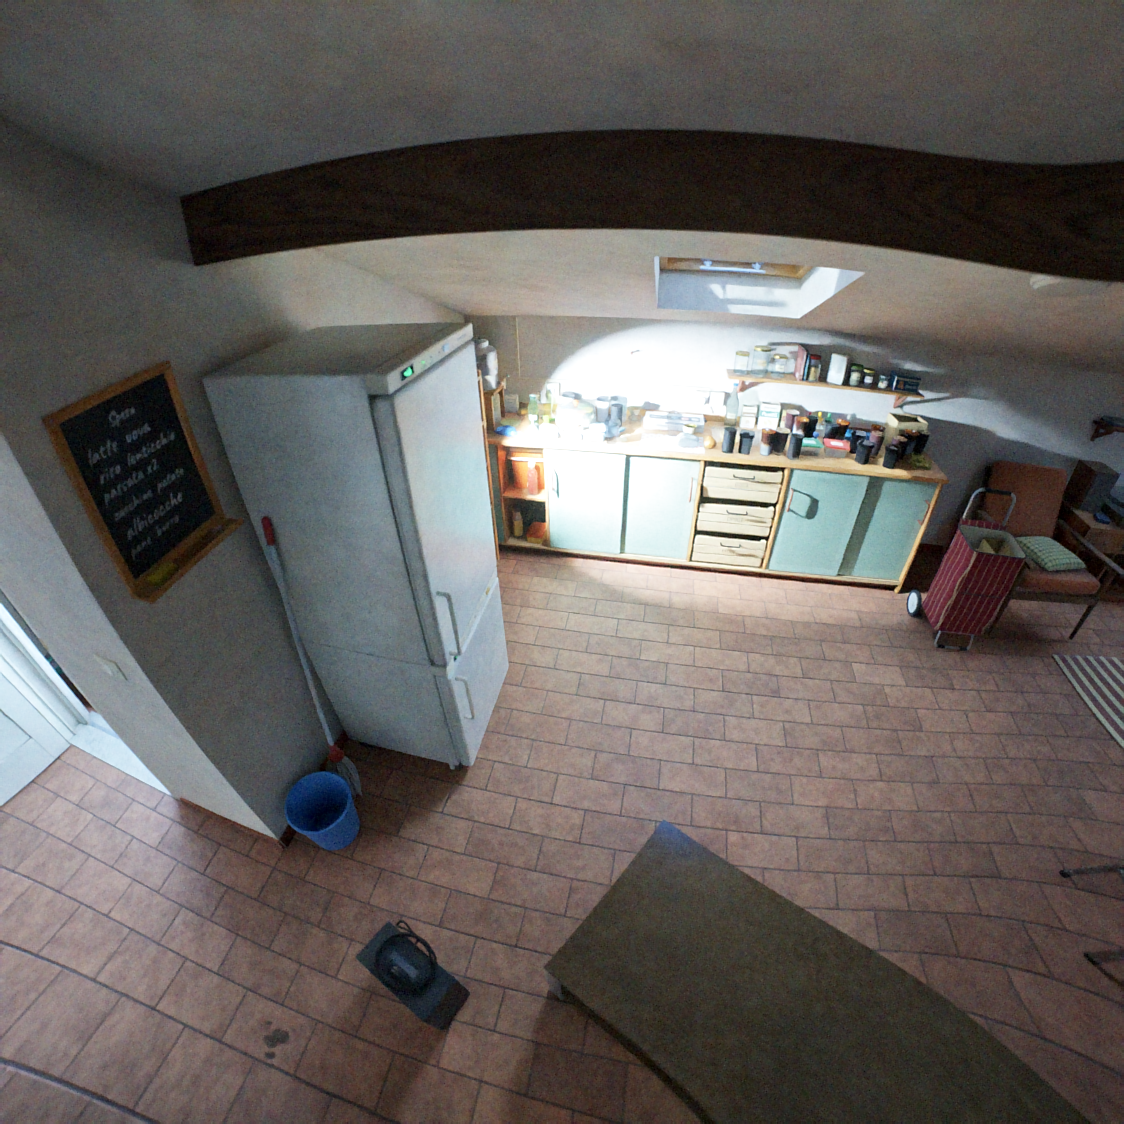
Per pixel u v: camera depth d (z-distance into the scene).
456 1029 1.319
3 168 0.756
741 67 0.653
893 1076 0.919
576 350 3.224
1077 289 1.194
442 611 1.655
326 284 1.859
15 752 1.867
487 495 2.001
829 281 2.026
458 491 1.697
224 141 0.881
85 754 2.102
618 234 1.550
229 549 1.539
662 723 2.378
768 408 3.059
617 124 0.880
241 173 1.048
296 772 1.932
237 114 0.785
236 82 0.686
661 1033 1.029
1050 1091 0.916
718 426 3.184
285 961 1.460
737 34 0.577
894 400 2.918
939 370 2.744
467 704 1.985
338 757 1.978
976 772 1.960
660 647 2.794
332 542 1.524
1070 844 1.622
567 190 0.986
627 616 3.012
